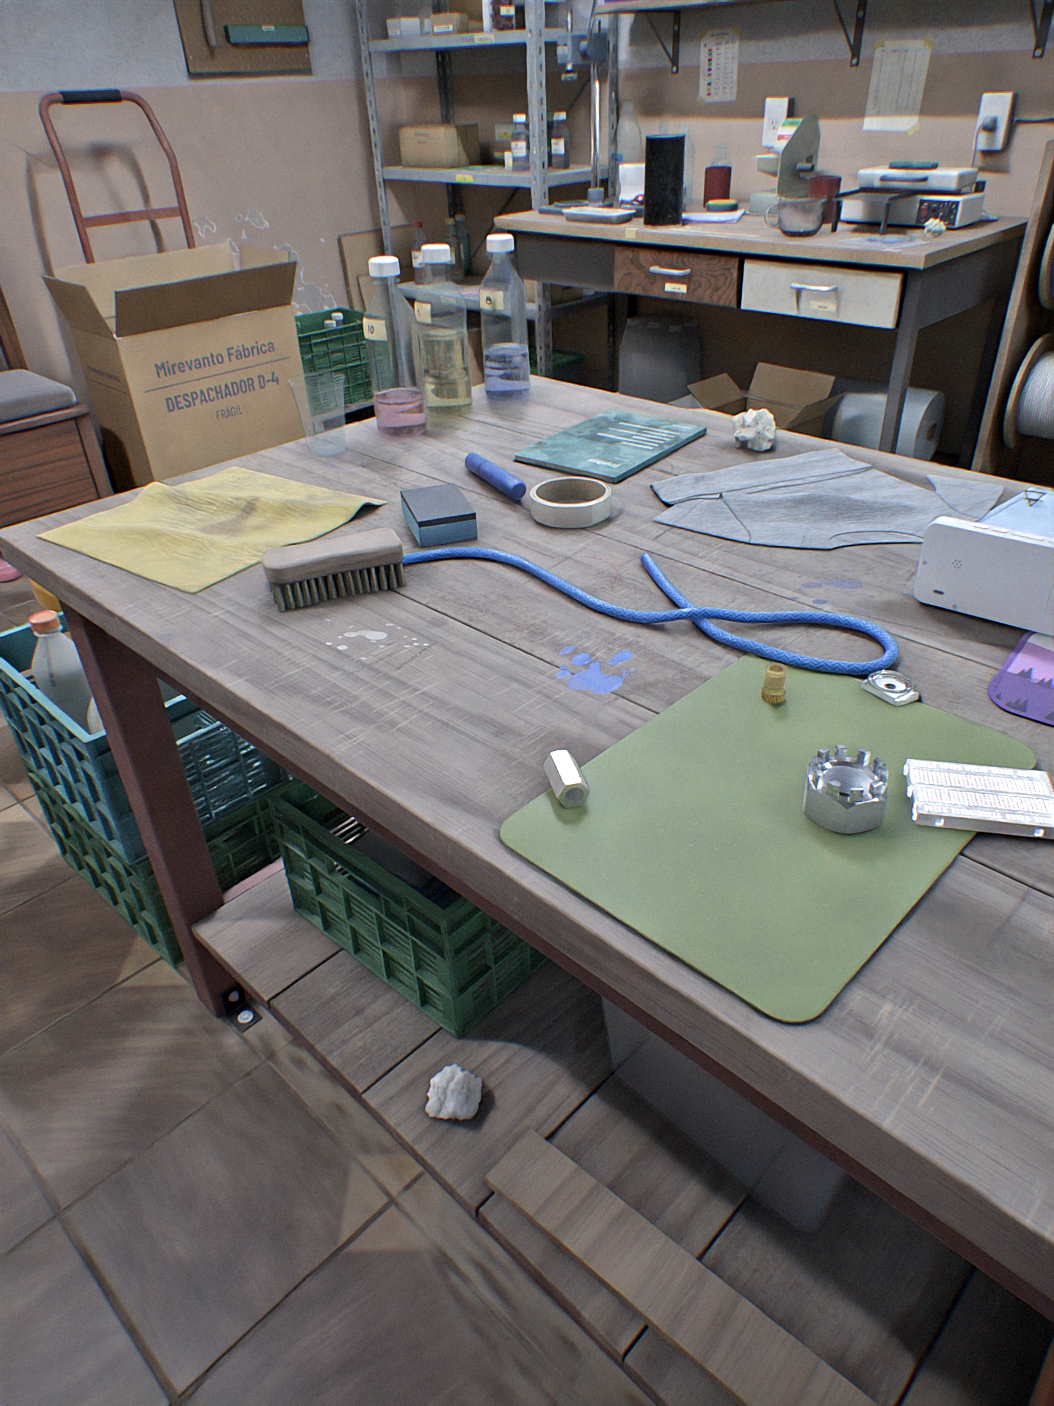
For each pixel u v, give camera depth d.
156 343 2.739
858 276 2.118
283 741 0.709
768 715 0.678
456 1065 1.058
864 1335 0.855
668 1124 1.029
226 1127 1.265
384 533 0.876
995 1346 0.846
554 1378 1.012
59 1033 1.402
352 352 3.481
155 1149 1.244
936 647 0.755
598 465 1.105
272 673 0.757
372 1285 1.095
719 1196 0.962
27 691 1.360
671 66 2.839
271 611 0.846
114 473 3.075
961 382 2.641
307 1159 1.224
